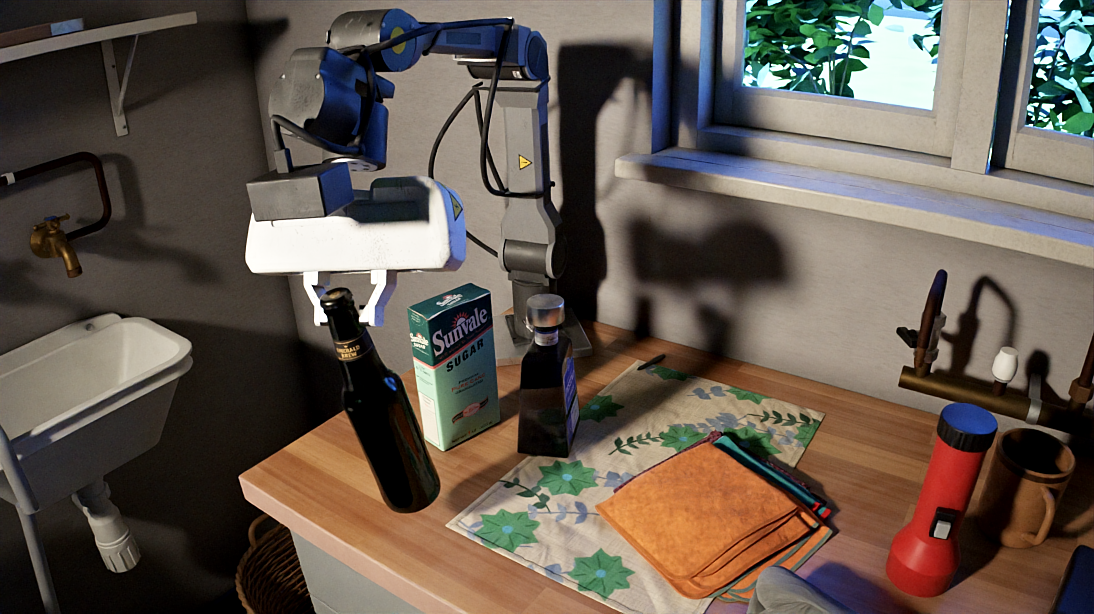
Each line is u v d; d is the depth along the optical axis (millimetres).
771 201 849
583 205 1070
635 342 1073
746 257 951
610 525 725
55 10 1030
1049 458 659
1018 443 676
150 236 1300
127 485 1366
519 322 1054
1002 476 638
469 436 868
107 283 1246
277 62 1345
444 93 1137
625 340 1079
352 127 576
